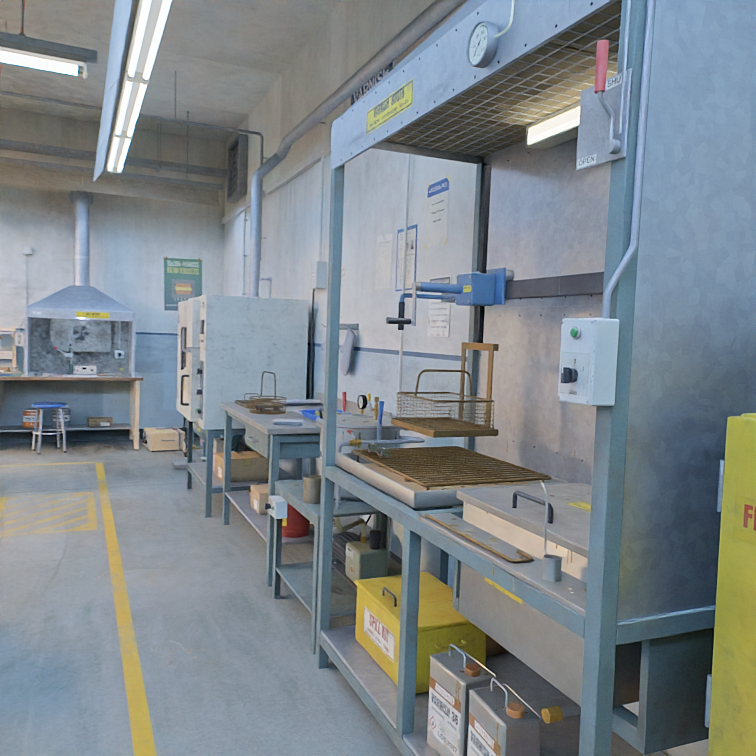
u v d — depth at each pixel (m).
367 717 2.325
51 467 6.107
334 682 2.545
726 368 1.323
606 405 1.192
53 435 7.410
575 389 1.210
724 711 1.192
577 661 1.443
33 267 7.220
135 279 7.618
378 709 2.119
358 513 2.782
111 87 3.748
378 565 3.019
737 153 1.292
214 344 4.587
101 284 7.487
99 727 2.225
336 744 2.170
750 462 1.145
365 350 4.054
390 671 2.277
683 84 1.229
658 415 1.265
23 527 4.322
